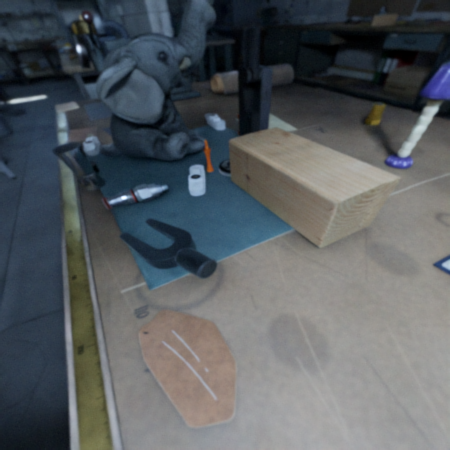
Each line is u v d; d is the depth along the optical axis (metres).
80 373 0.202
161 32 1.695
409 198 0.352
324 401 0.179
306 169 0.269
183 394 0.184
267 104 0.386
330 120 0.603
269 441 0.164
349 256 0.279
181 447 0.164
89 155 0.527
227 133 0.577
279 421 0.172
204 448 0.163
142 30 1.854
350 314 0.227
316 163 0.278
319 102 0.718
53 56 5.852
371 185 0.238
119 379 0.198
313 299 0.241
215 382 0.190
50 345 1.018
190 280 0.267
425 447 0.157
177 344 0.214
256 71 0.343
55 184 2.039
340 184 0.243
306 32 2.980
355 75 3.179
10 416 0.840
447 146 0.464
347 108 0.663
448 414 0.169
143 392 0.190
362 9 2.995
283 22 3.456
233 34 4.446
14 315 1.134
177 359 0.204
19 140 2.883
